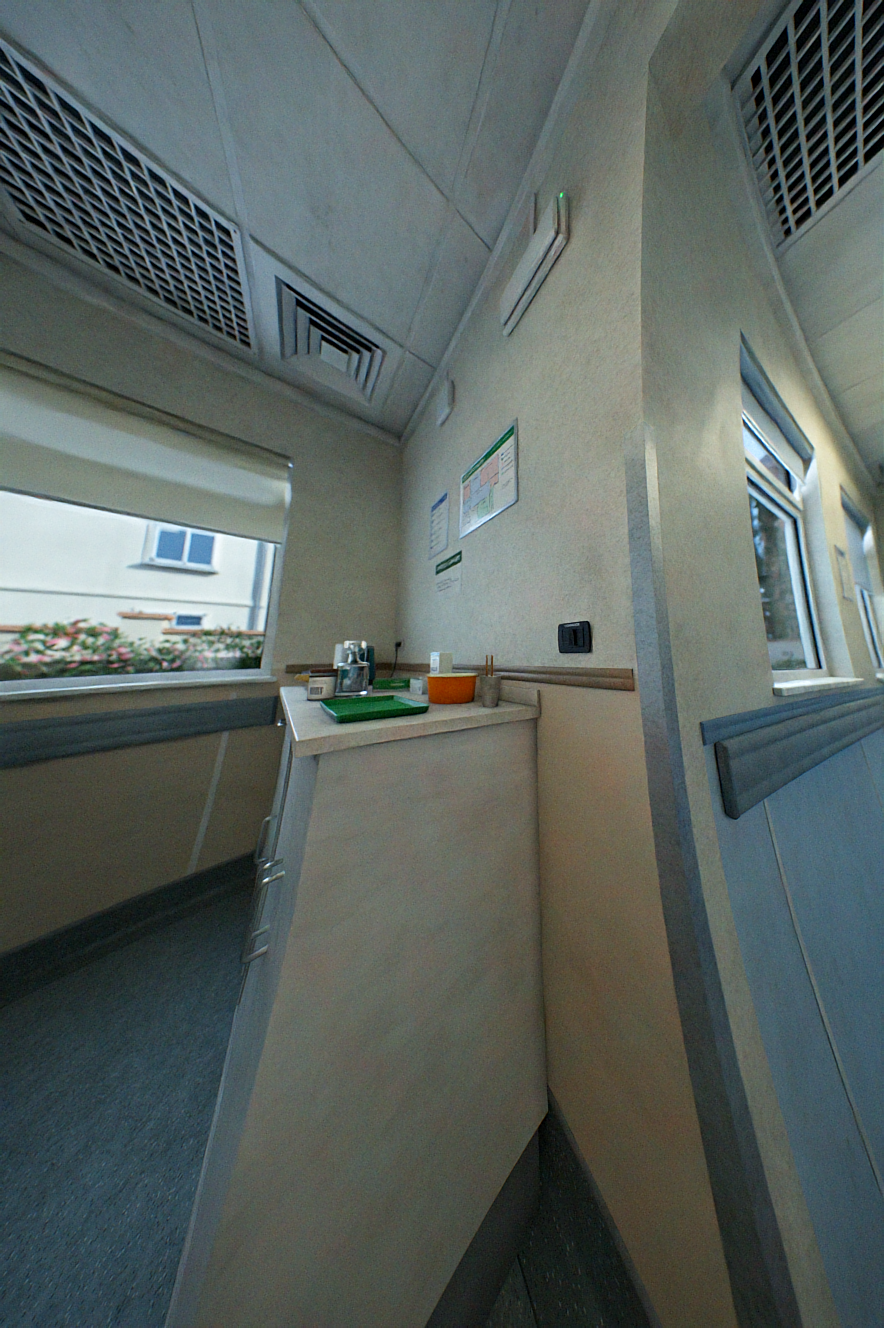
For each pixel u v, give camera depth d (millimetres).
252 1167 536
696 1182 587
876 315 1765
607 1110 696
